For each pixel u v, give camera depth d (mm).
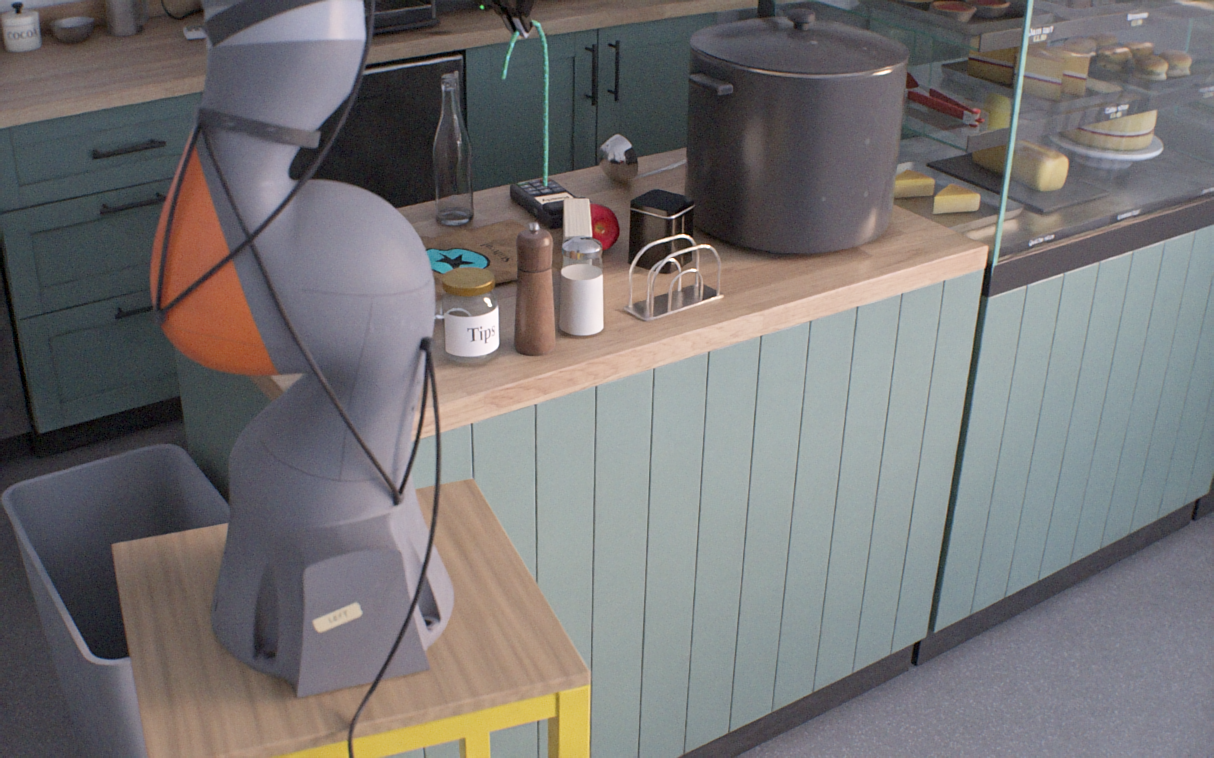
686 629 2218
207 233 1158
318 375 1191
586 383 1887
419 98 3463
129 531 2237
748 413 2096
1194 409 2894
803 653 2426
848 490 2310
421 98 3466
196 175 1163
